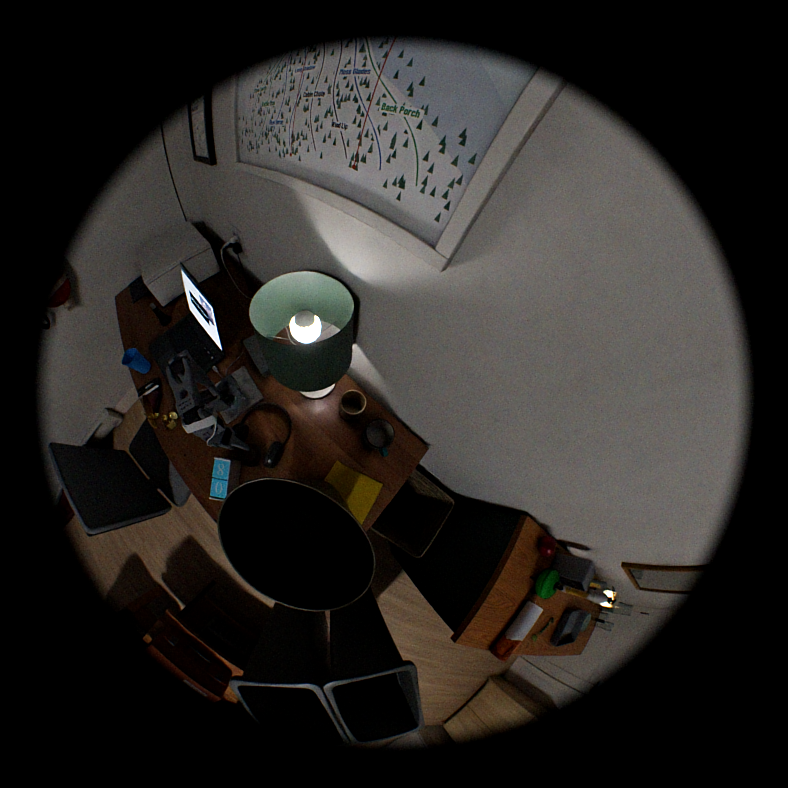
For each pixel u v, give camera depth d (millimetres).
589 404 207
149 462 494
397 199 178
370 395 708
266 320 360
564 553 520
